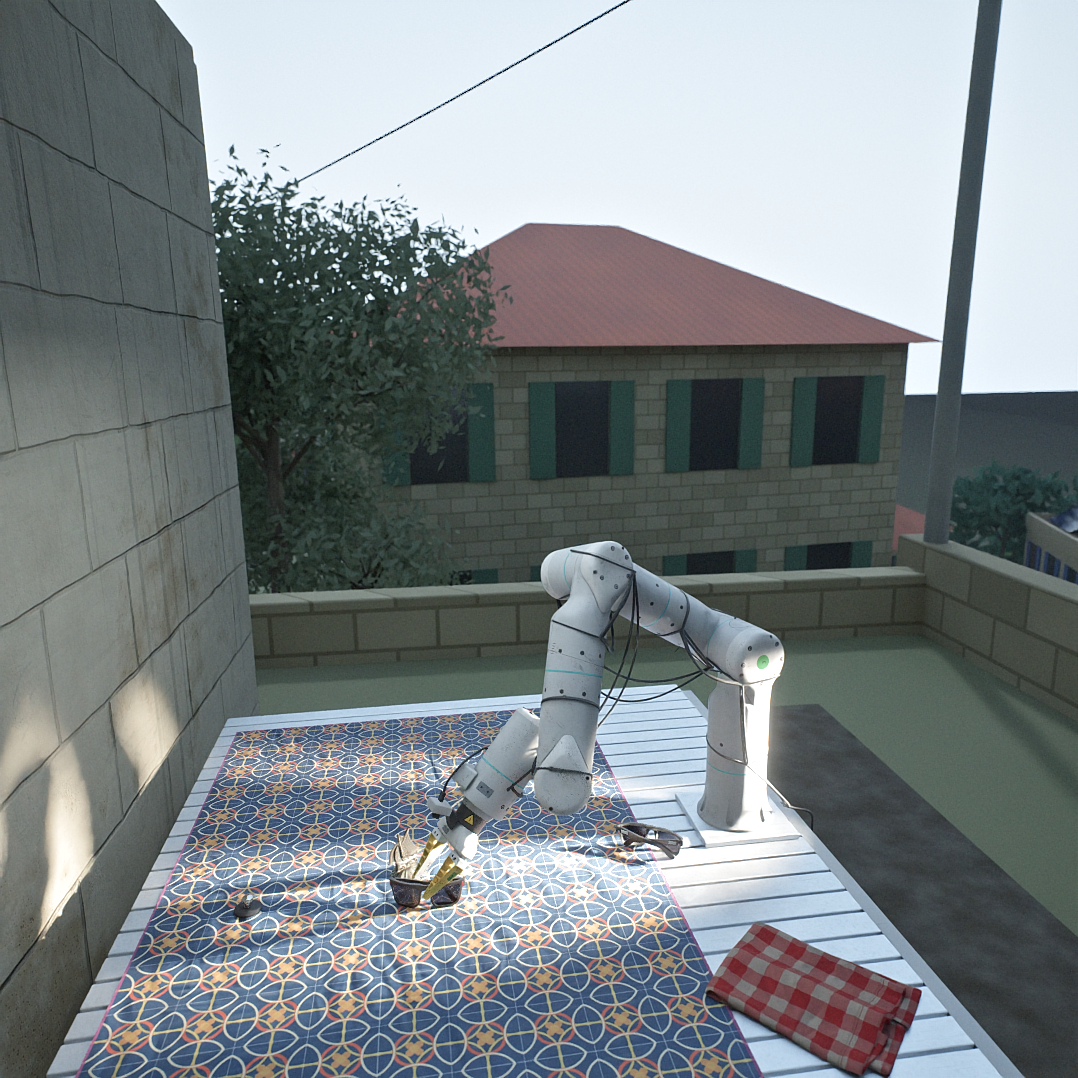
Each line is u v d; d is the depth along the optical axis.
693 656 1.821
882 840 3.281
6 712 1.423
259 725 2.307
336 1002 1.315
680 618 1.677
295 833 1.778
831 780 3.740
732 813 1.750
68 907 1.627
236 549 2.983
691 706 2.400
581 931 1.466
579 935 1.456
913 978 1.357
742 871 1.633
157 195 2.302
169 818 2.200
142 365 2.123
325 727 2.286
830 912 1.516
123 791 1.904
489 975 1.365
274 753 2.140
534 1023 1.268
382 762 2.084
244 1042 1.243
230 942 1.453
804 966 1.370
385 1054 1.217
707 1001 1.308
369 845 1.730
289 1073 1.189
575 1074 1.180
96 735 1.771
